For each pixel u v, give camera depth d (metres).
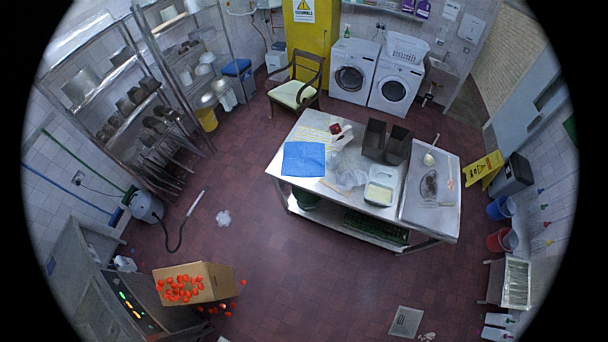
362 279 1.489
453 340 0.974
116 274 0.893
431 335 1.068
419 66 1.873
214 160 2.299
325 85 2.846
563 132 0.787
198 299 1.023
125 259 1.449
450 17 1.427
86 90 0.732
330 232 1.759
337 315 1.328
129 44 1.087
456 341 0.958
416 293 1.339
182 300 0.973
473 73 3.095
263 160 2.253
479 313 1.049
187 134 2.334
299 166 1.111
